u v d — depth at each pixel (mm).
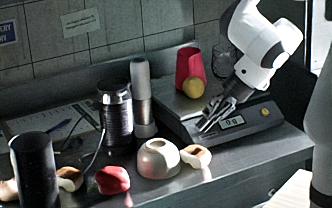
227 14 1646
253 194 1907
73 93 2300
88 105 2246
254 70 1713
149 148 1823
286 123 2061
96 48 2314
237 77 1733
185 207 1809
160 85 2153
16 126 2141
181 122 1963
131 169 1878
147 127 2016
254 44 1622
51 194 1668
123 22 2324
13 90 2196
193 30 2465
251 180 1883
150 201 1737
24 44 2190
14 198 1758
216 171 1842
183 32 2449
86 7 2242
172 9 2393
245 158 1893
